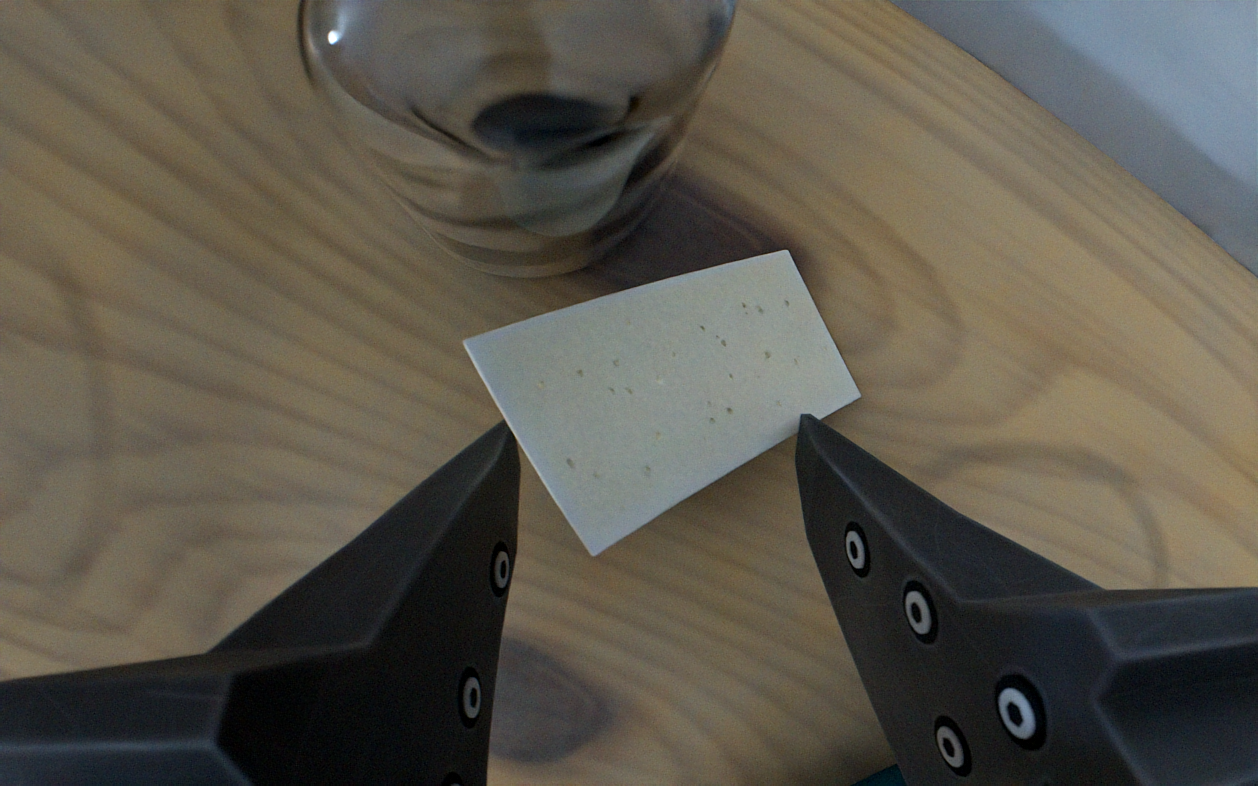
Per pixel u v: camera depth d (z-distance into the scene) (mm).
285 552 86
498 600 87
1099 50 145
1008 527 157
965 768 86
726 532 127
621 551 118
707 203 113
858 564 98
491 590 84
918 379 140
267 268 76
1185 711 63
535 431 77
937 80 128
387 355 91
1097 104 165
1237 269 175
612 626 119
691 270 114
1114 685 61
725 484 125
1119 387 164
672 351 97
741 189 115
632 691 122
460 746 71
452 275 94
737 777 135
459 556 73
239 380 77
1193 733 62
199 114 61
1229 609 67
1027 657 70
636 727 123
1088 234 153
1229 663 66
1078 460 162
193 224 67
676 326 98
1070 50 148
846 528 100
